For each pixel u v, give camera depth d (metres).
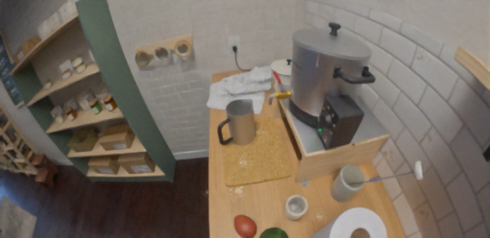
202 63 1.092
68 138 1.241
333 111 0.357
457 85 0.163
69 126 0.939
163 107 1.293
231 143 0.679
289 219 0.455
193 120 1.421
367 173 0.517
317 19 0.779
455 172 0.171
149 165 1.391
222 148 0.664
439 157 0.232
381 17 0.366
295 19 0.938
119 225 1.195
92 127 1.329
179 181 1.558
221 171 0.603
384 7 0.342
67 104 0.997
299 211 0.462
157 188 1.505
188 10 0.848
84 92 1.068
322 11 0.707
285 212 0.447
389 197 0.427
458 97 0.165
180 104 1.294
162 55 1.013
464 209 0.114
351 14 0.509
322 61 0.352
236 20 0.925
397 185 0.392
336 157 0.465
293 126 0.508
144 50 0.944
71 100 1.036
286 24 0.959
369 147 0.462
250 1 0.849
